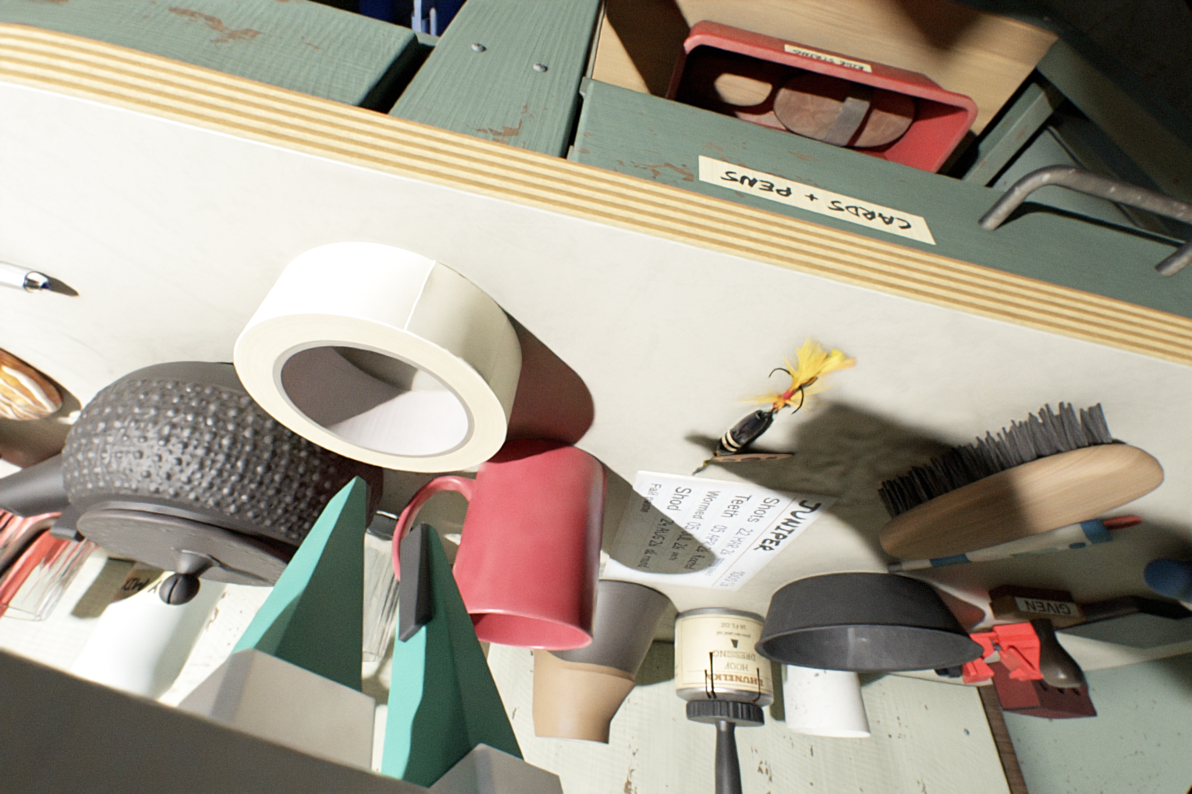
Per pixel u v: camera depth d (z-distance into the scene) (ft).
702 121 0.955
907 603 1.260
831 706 1.678
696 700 1.657
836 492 1.026
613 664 1.541
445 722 0.269
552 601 0.797
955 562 1.179
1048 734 2.177
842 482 0.992
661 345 0.731
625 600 1.570
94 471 0.715
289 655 0.206
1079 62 2.122
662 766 1.952
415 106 0.827
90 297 0.761
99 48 0.579
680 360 0.752
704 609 1.747
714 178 0.838
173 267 0.696
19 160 0.583
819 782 2.031
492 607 0.778
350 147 0.571
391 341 0.586
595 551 0.913
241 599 1.980
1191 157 1.655
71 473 0.740
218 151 0.551
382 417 0.831
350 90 0.766
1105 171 2.415
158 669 1.317
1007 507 0.761
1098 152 2.507
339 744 0.183
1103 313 0.710
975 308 0.649
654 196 0.642
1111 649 1.722
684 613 1.797
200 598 1.571
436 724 0.272
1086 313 0.700
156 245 0.667
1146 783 1.805
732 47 2.030
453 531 1.395
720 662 1.632
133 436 0.714
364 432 0.804
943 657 1.453
